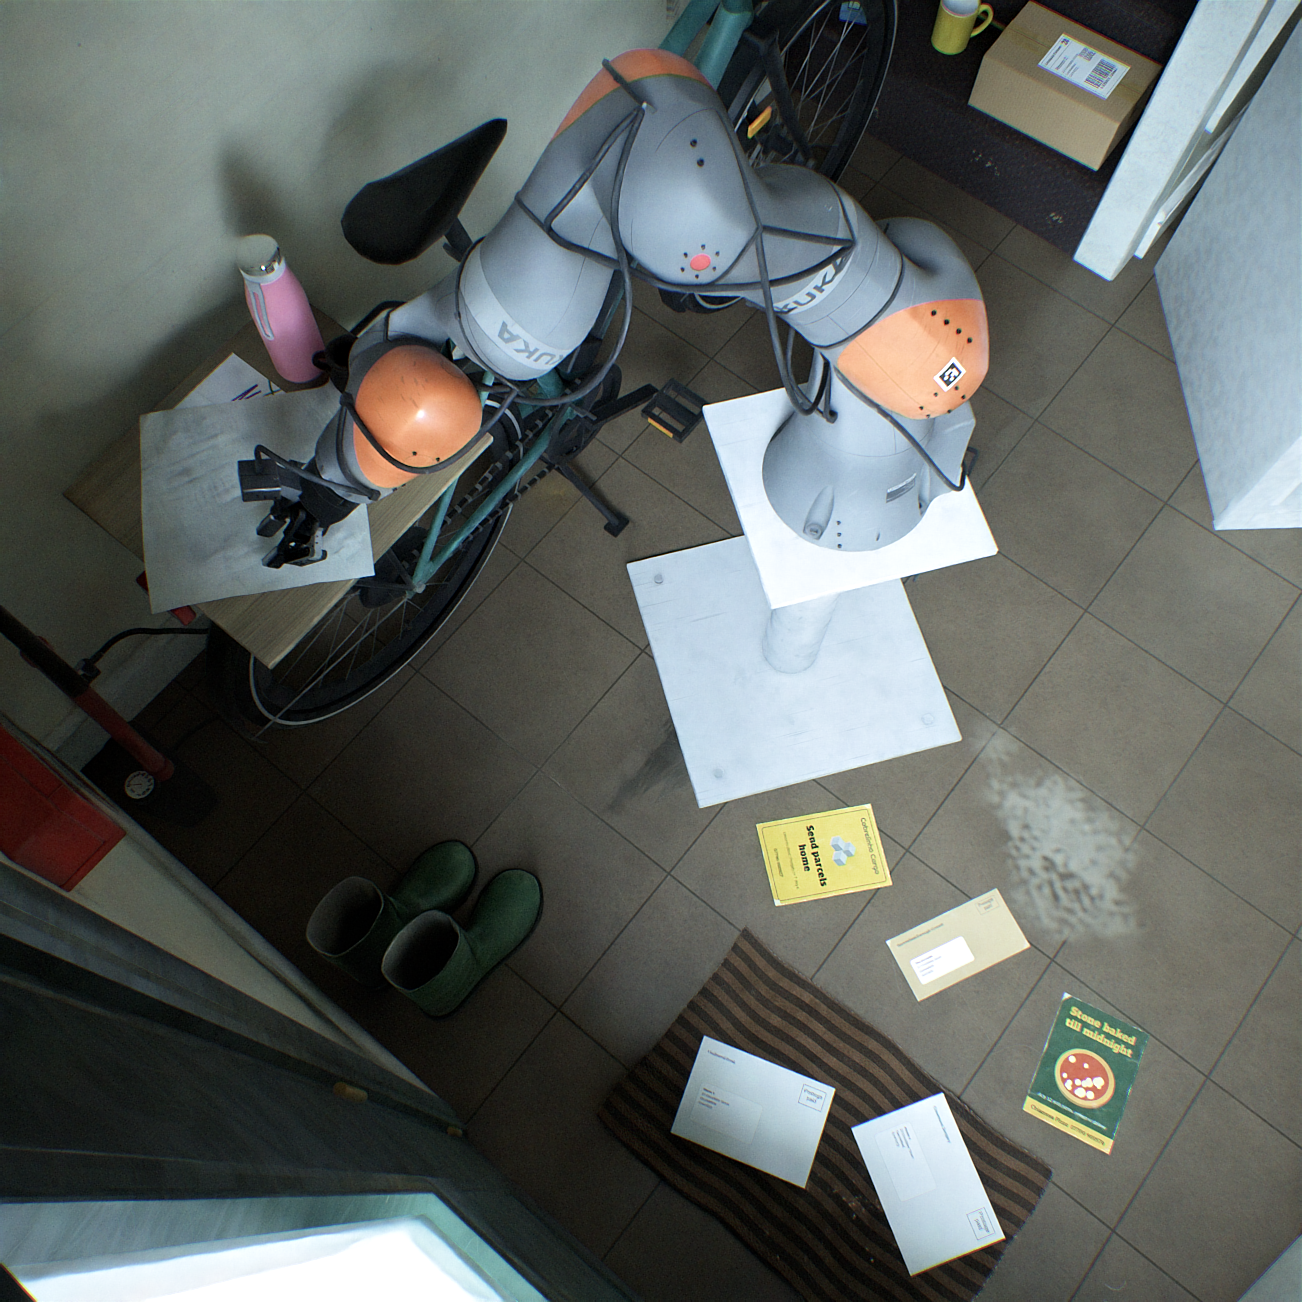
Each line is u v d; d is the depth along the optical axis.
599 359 2.587
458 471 1.615
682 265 1.093
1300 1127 2.035
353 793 2.245
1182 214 2.724
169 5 1.455
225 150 1.661
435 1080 2.064
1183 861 2.197
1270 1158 2.018
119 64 1.449
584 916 2.163
